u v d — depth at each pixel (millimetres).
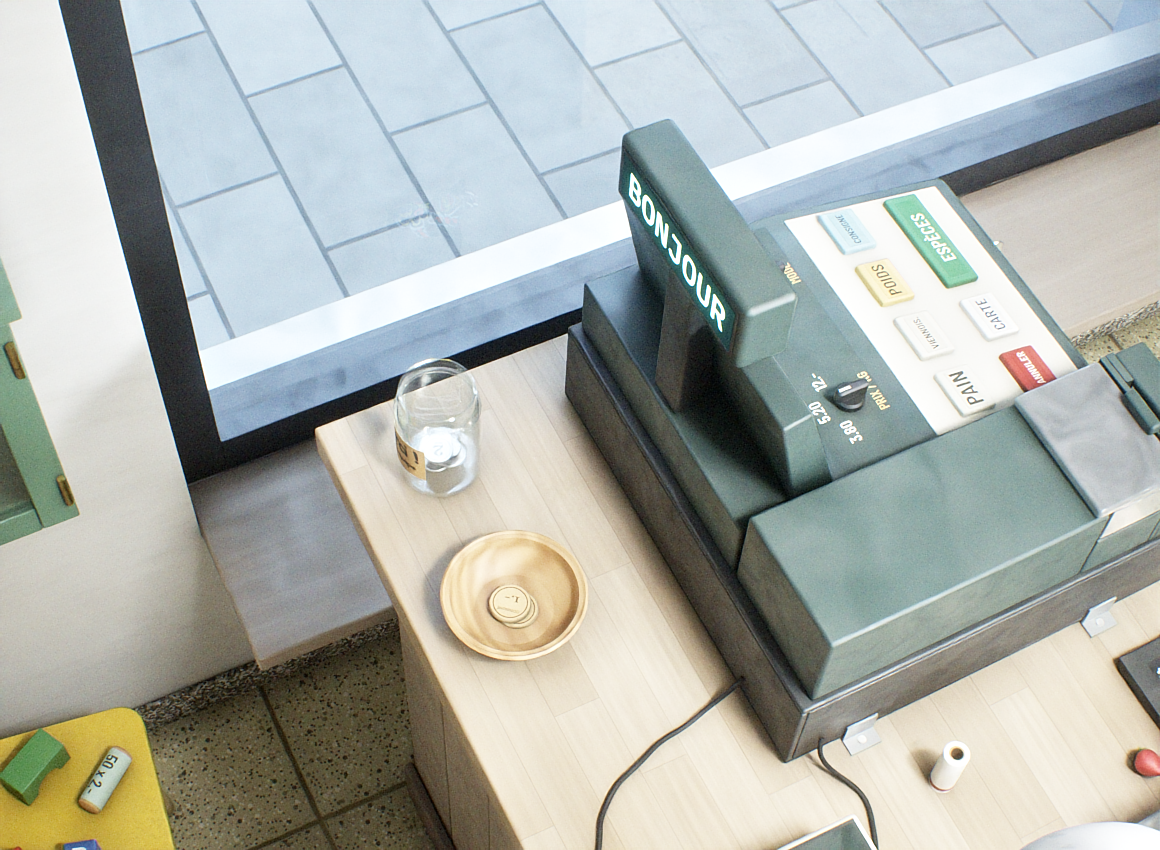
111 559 2026
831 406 1397
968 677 1452
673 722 1423
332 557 2037
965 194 2390
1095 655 1466
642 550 1513
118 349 1737
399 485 1542
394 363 2122
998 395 1427
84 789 2029
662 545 1490
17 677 2134
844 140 2443
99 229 1590
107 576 2051
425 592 1483
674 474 1424
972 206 2375
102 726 2076
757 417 1305
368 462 1554
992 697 1442
